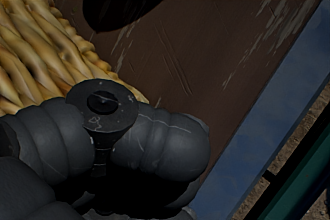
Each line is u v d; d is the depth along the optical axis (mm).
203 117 274
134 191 83
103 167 71
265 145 268
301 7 221
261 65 246
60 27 250
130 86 272
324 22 220
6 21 219
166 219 92
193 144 69
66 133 61
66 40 242
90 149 64
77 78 238
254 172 279
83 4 263
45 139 60
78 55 244
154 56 266
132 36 264
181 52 259
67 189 77
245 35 240
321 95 818
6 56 199
